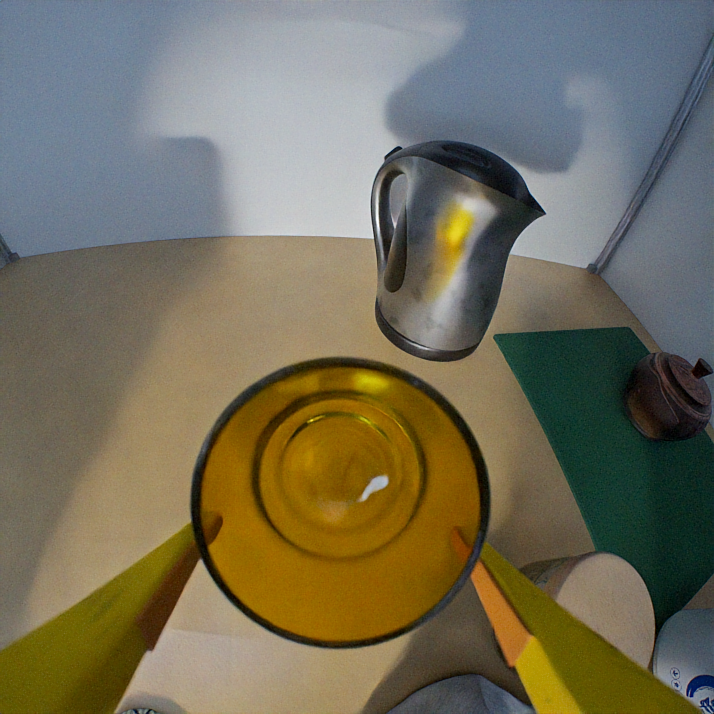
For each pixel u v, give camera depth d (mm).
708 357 316
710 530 191
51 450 217
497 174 205
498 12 237
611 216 472
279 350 336
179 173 402
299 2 235
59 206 393
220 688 125
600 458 264
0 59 178
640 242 447
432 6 241
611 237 508
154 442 246
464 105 347
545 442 280
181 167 395
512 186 206
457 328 301
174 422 262
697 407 217
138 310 361
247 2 227
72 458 217
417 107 353
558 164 405
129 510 200
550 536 214
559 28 237
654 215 402
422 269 274
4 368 267
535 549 207
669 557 181
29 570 141
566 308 454
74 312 349
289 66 302
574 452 269
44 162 324
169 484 222
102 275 412
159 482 222
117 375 289
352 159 416
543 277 515
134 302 371
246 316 368
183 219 467
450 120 366
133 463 228
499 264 263
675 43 200
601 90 293
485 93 330
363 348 349
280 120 361
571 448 272
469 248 246
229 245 484
